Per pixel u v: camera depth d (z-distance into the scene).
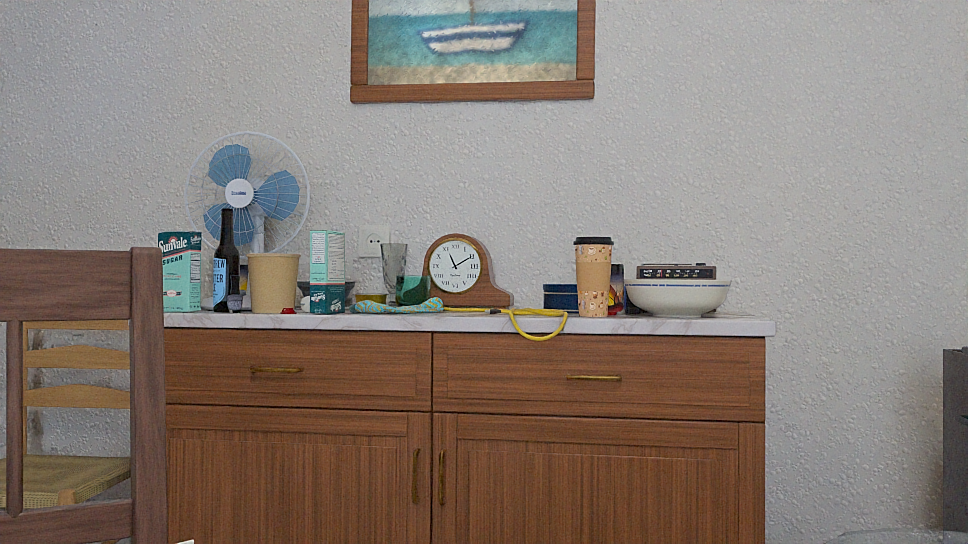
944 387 1.590
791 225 1.992
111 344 2.275
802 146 1.990
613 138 2.063
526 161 2.097
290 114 2.200
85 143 2.295
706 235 2.024
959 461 1.517
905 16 1.956
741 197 2.012
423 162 2.140
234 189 1.936
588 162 2.072
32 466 2.060
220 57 2.233
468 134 2.122
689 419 1.638
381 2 2.146
